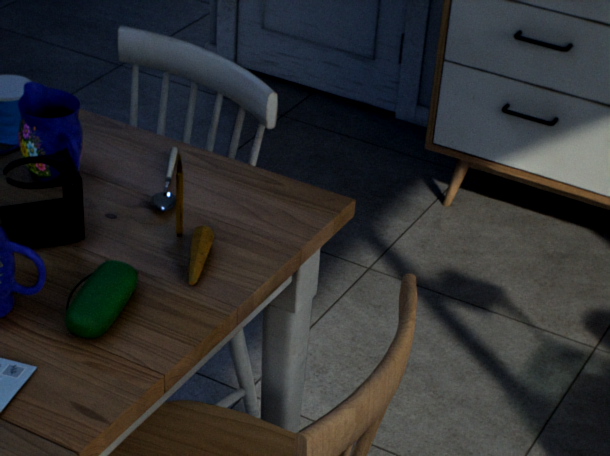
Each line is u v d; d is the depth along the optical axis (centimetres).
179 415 206.9
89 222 195.2
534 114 322.6
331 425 152.9
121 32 240.7
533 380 293.5
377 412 162.5
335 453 156.6
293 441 203.4
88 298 172.1
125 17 445.4
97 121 221.5
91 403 161.2
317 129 386.3
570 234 345.6
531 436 277.7
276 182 207.9
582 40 306.7
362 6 383.1
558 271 330.6
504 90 323.5
